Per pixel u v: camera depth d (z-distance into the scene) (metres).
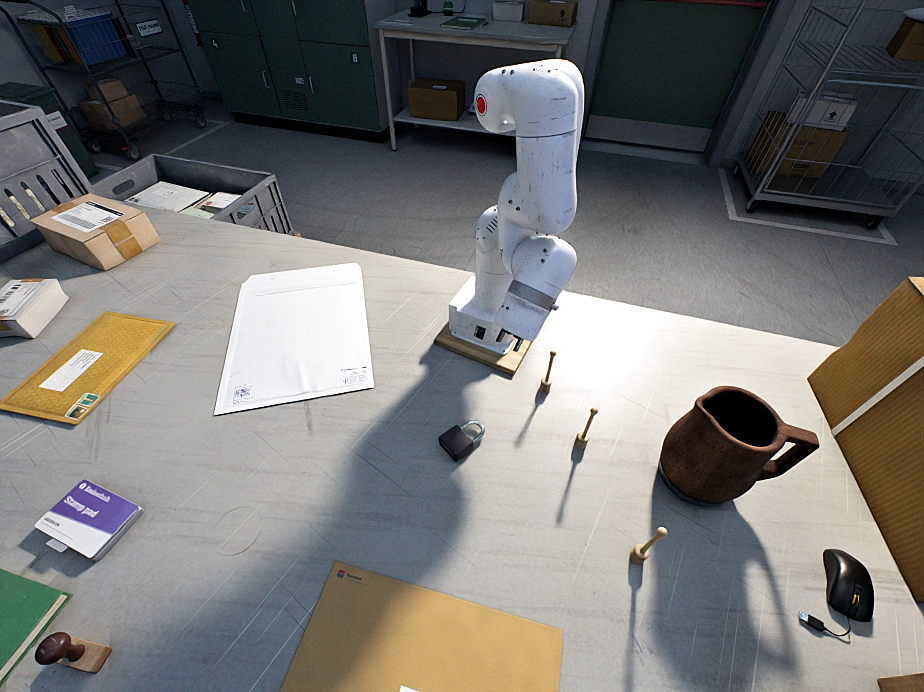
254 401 0.780
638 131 3.471
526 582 0.582
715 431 0.552
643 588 0.579
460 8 3.085
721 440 0.549
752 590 0.578
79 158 2.954
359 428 0.748
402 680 0.505
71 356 0.842
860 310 2.148
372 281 1.033
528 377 0.832
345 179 3.077
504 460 0.708
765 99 2.840
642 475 0.692
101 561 0.594
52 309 0.931
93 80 2.831
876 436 0.663
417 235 2.578
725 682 0.510
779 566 0.600
